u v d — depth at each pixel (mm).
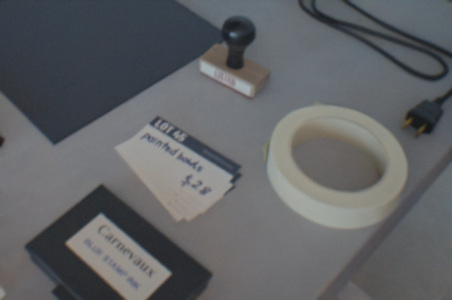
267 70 618
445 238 931
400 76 646
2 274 469
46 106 597
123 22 697
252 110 604
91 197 504
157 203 521
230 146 569
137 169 545
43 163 549
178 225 505
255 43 680
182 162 549
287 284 469
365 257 523
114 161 553
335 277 476
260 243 495
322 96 621
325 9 730
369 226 509
